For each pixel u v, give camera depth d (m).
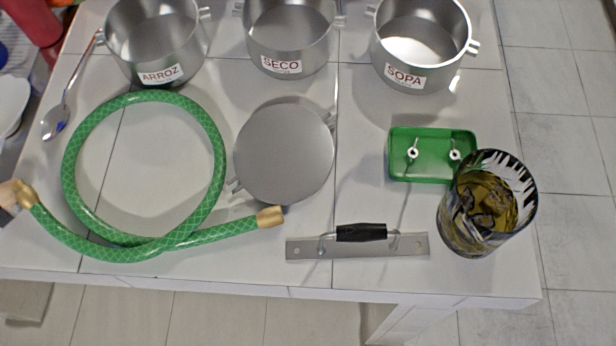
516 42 1.804
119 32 0.583
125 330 1.315
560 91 1.691
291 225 0.489
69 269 0.469
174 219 0.493
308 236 0.483
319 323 1.319
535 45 1.796
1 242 0.483
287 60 0.537
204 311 1.338
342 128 0.544
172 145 0.536
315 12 0.620
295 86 0.573
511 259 0.468
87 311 1.340
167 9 0.615
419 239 0.477
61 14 0.638
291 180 0.502
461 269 0.464
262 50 0.534
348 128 0.544
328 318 1.326
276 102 0.562
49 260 0.473
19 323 1.325
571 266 1.386
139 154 0.531
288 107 0.547
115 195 0.507
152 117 0.555
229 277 0.463
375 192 0.505
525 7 1.893
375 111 0.555
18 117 0.540
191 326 1.319
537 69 1.740
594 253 1.404
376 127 0.544
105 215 0.496
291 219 0.492
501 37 1.816
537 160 1.557
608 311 1.322
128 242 0.465
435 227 0.486
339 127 0.545
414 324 0.899
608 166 1.544
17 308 1.218
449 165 0.515
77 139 0.525
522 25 1.846
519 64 1.752
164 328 1.317
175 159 0.527
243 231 0.473
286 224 0.489
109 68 0.591
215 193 0.481
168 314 1.335
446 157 0.520
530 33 1.825
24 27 0.571
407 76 0.531
